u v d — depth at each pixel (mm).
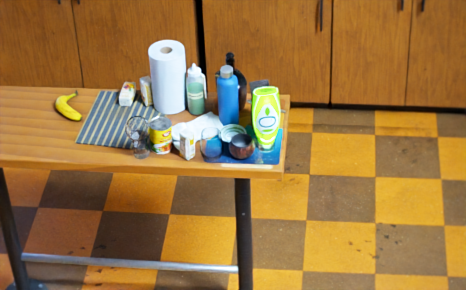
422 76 4945
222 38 4972
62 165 3595
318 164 4916
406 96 5031
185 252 4527
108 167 3572
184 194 4816
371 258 4422
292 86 5089
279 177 3495
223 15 4891
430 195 4698
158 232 4634
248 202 3843
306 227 4596
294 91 5106
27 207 4814
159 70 3638
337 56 4944
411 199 4687
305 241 4530
